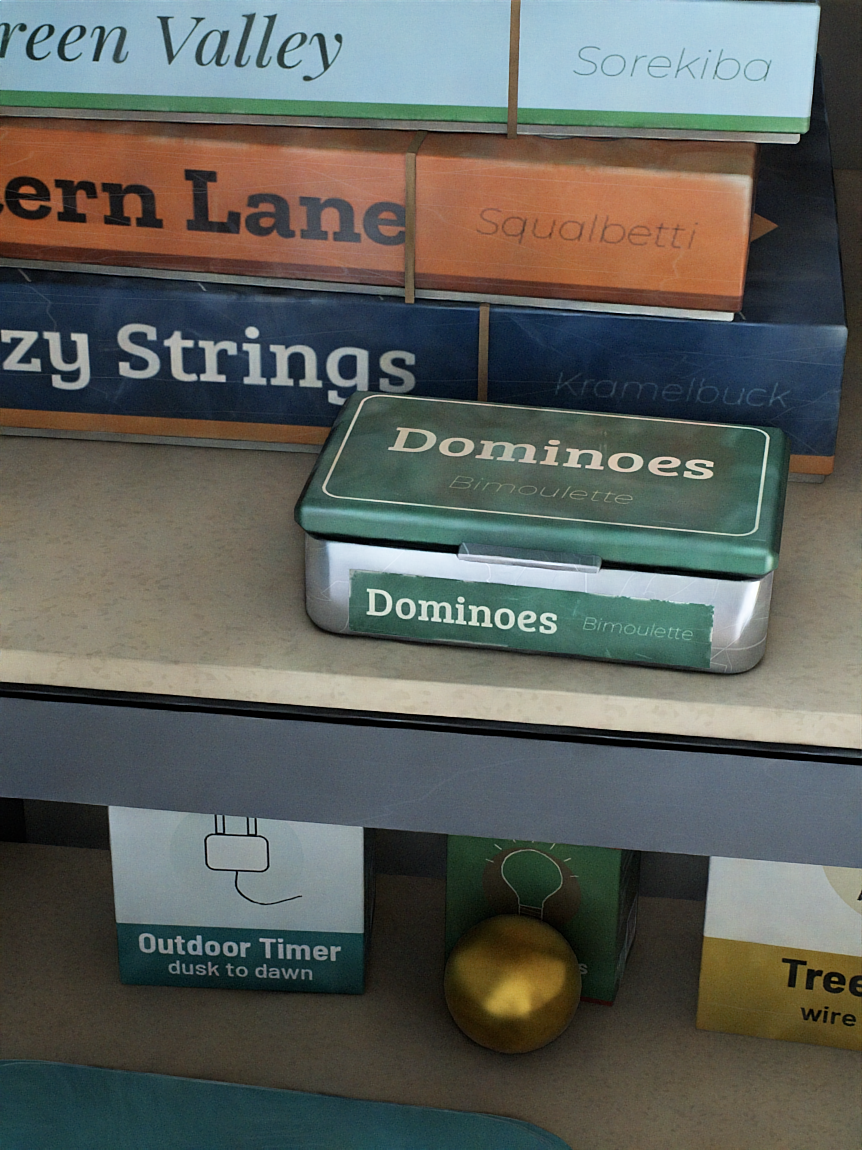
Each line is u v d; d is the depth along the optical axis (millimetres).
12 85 771
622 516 685
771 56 748
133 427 812
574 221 756
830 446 788
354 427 730
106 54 763
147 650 707
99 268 794
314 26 753
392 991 1186
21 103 773
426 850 1313
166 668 702
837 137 1084
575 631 696
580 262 763
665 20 744
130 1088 1095
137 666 703
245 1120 1078
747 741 691
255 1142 1066
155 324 792
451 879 1166
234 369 797
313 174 763
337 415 801
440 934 1224
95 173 775
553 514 685
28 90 771
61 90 770
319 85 763
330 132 770
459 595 697
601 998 1176
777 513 692
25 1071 1104
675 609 686
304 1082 1130
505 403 745
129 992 1184
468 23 749
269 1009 1174
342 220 769
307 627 718
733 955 1137
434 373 790
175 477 798
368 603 704
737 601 682
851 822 697
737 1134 1103
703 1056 1148
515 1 744
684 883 1302
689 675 698
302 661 702
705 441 725
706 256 755
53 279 792
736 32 745
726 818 702
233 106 769
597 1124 1108
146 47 761
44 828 1339
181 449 815
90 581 740
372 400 746
